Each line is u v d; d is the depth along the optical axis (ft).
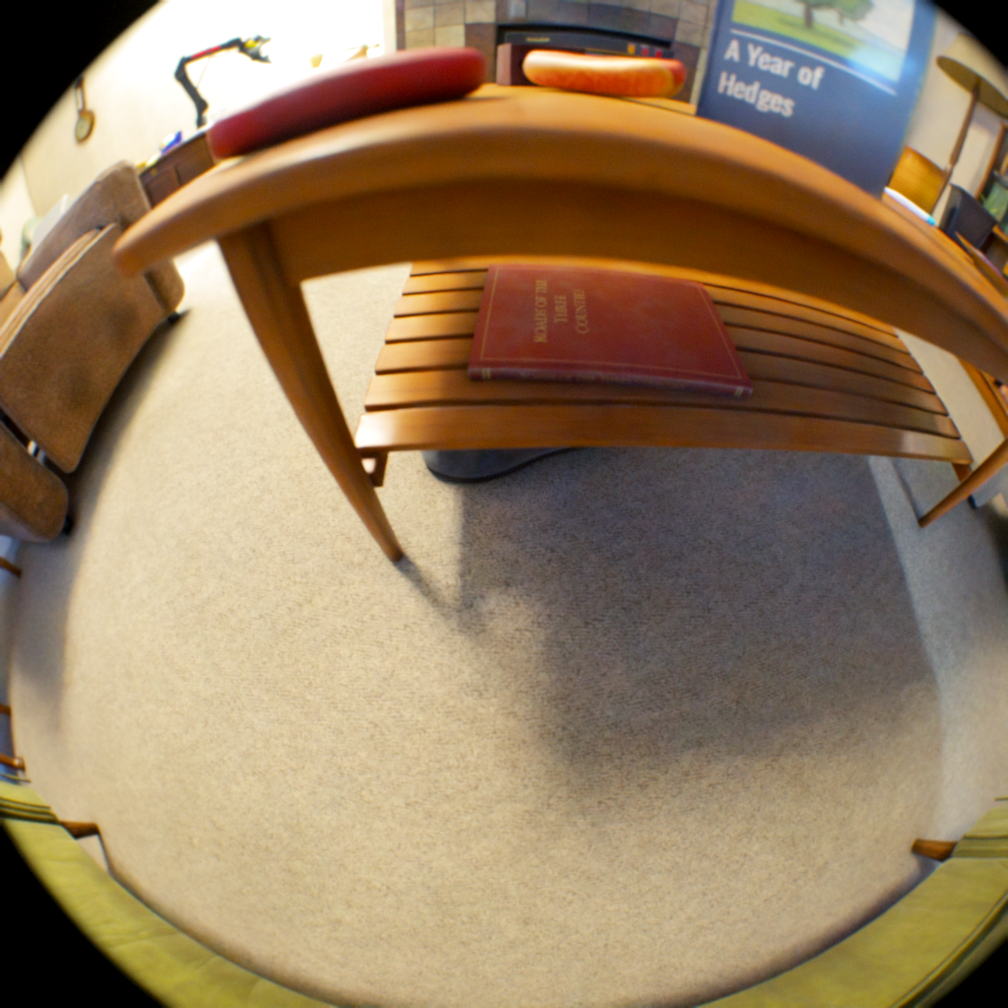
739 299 1.563
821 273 0.501
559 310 1.307
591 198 0.430
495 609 1.440
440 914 0.846
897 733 1.163
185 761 0.956
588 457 1.780
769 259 0.496
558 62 0.503
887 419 1.286
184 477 1.616
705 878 0.941
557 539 1.586
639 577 1.526
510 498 1.661
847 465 1.882
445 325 1.321
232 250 0.369
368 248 0.465
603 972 0.717
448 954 0.741
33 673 0.756
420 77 0.341
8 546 1.081
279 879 0.795
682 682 1.334
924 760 1.062
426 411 1.123
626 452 1.805
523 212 0.447
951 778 0.961
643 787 1.144
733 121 0.505
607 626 1.430
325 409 0.740
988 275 0.515
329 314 2.264
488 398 1.159
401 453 1.742
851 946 0.348
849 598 1.502
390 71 0.310
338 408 0.785
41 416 0.891
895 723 1.190
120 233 1.163
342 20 1.731
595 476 1.734
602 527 1.621
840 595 1.509
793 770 1.144
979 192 1.439
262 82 2.207
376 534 1.254
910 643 1.381
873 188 0.400
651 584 1.514
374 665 1.304
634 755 1.203
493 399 1.162
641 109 0.441
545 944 0.801
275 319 0.509
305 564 1.463
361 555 1.502
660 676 1.345
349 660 1.302
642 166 0.292
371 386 1.167
